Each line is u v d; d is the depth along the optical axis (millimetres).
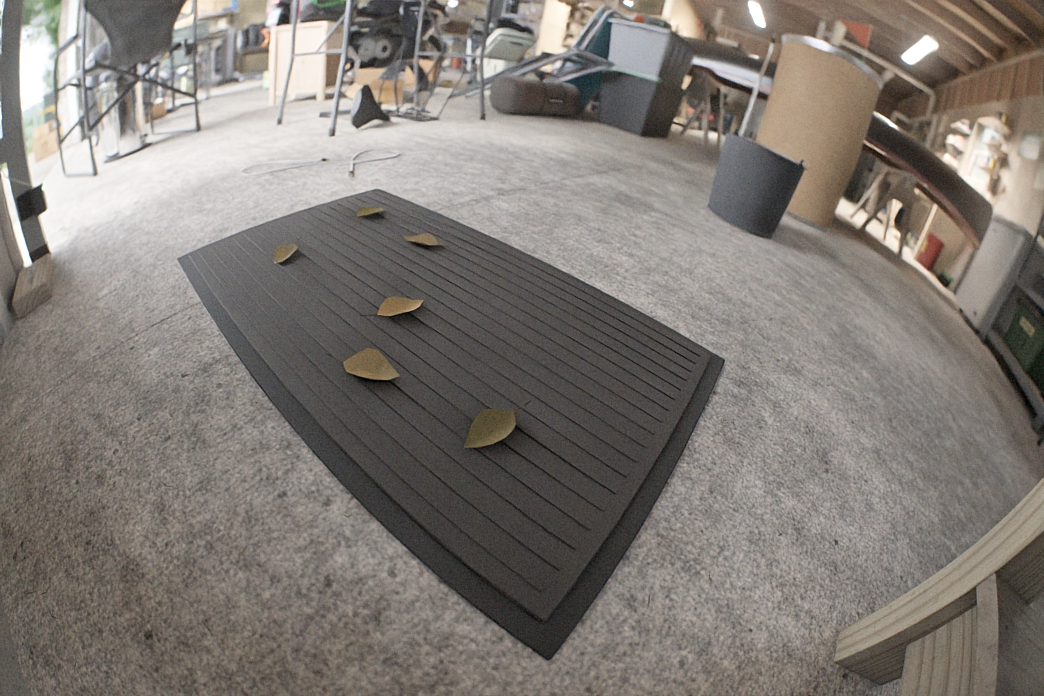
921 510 345
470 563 266
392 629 226
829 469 391
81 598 147
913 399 562
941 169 1608
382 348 417
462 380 404
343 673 194
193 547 225
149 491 244
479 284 541
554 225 776
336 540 267
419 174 919
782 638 236
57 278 420
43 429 231
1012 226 982
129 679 125
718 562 294
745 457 392
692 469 371
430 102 2156
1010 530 95
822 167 1367
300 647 199
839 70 1058
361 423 343
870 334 742
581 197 957
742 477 370
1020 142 1002
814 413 469
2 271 299
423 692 196
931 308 1273
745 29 6613
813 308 754
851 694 180
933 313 1211
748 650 230
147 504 235
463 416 370
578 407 401
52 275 416
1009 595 75
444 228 667
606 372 446
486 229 709
